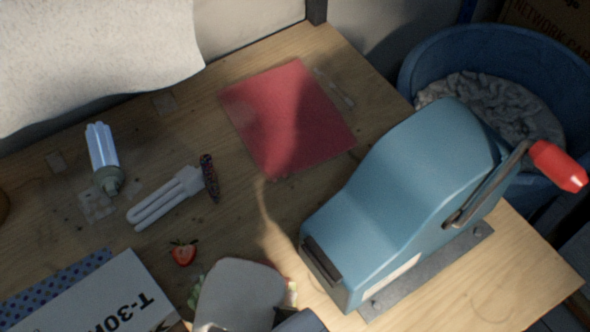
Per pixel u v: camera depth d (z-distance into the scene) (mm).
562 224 1673
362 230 665
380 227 655
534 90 1203
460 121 642
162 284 762
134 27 449
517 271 770
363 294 691
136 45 461
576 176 527
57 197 841
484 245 792
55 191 847
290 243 796
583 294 1549
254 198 838
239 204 832
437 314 736
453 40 1154
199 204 833
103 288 628
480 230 792
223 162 876
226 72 985
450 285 759
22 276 769
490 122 1153
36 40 404
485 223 805
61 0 401
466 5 1348
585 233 1428
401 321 731
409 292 747
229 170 867
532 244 793
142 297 622
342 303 705
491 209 801
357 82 970
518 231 805
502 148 625
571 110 1125
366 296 711
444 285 759
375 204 656
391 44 1341
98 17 425
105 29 434
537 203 999
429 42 1122
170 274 770
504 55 1192
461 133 632
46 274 771
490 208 789
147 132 910
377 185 650
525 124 1157
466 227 785
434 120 644
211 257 784
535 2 1233
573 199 1405
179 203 834
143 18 448
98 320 607
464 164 610
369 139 900
